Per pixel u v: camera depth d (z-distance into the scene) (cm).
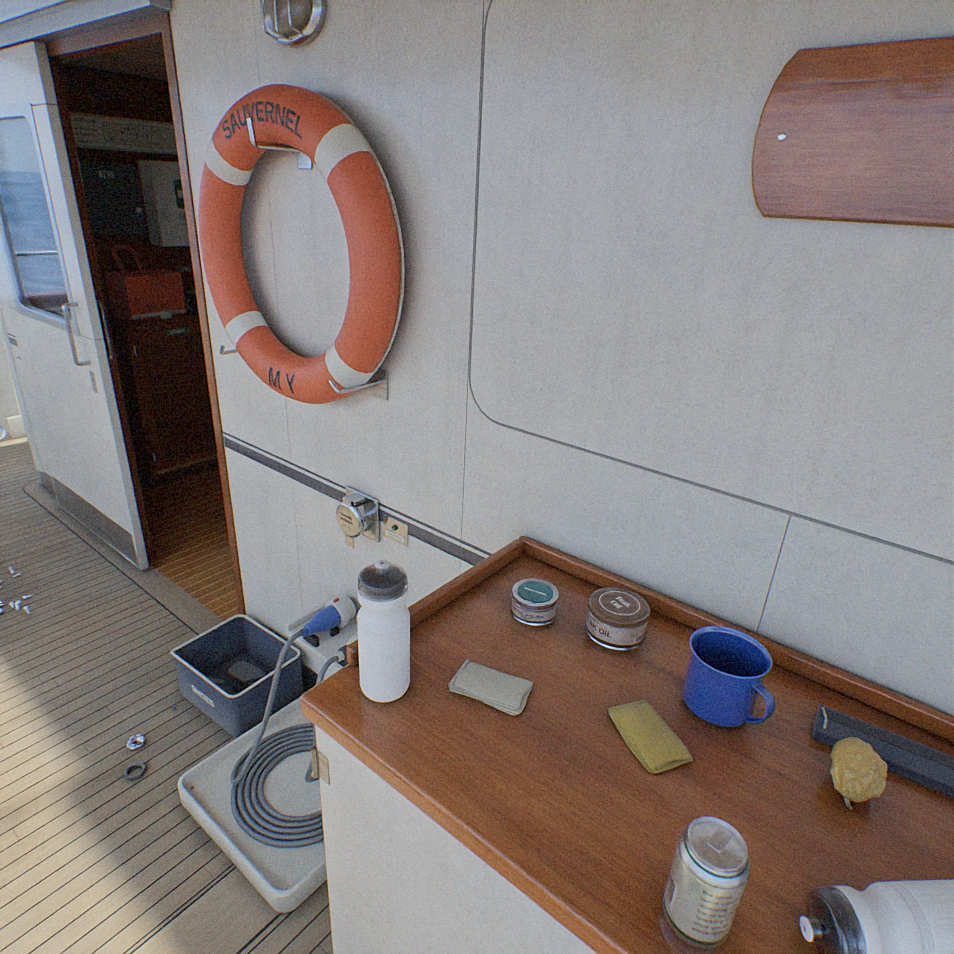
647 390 103.1
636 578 116.1
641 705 90.4
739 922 64.9
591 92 94.7
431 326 130.0
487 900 77.2
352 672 96.0
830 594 94.7
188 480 360.2
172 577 271.9
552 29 95.6
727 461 98.1
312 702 90.3
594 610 103.6
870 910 59.9
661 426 103.4
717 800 78.1
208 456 365.9
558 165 101.5
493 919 77.7
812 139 77.7
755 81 81.1
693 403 98.9
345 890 104.4
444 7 106.7
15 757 184.9
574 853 71.0
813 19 75.5
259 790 172.7
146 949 140.2
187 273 367.9
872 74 72.3
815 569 95.0
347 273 141.4
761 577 100.8
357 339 130.2
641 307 99.6
